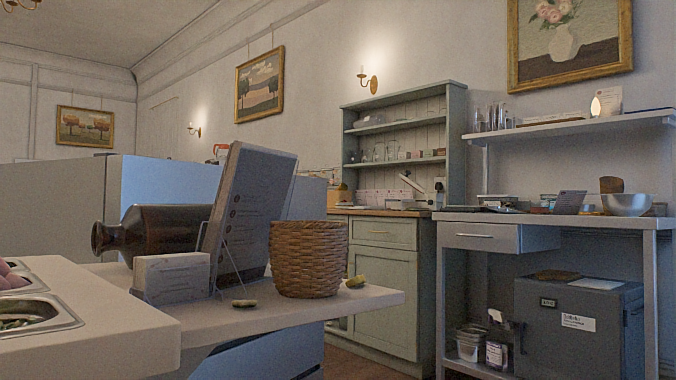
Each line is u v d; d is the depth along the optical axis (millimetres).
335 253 560
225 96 5077
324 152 3647
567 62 2180
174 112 6284
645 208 1596
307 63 3884
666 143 1879
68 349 316
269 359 1459
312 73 3822
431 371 2305
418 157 2670
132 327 355
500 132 2171
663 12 1908
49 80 6797
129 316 389
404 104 2942
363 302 565
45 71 6764
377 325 2441
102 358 330
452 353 2166
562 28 2206
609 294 1588
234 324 442
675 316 1758
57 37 6052
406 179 2602
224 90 5104
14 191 1278
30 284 517
